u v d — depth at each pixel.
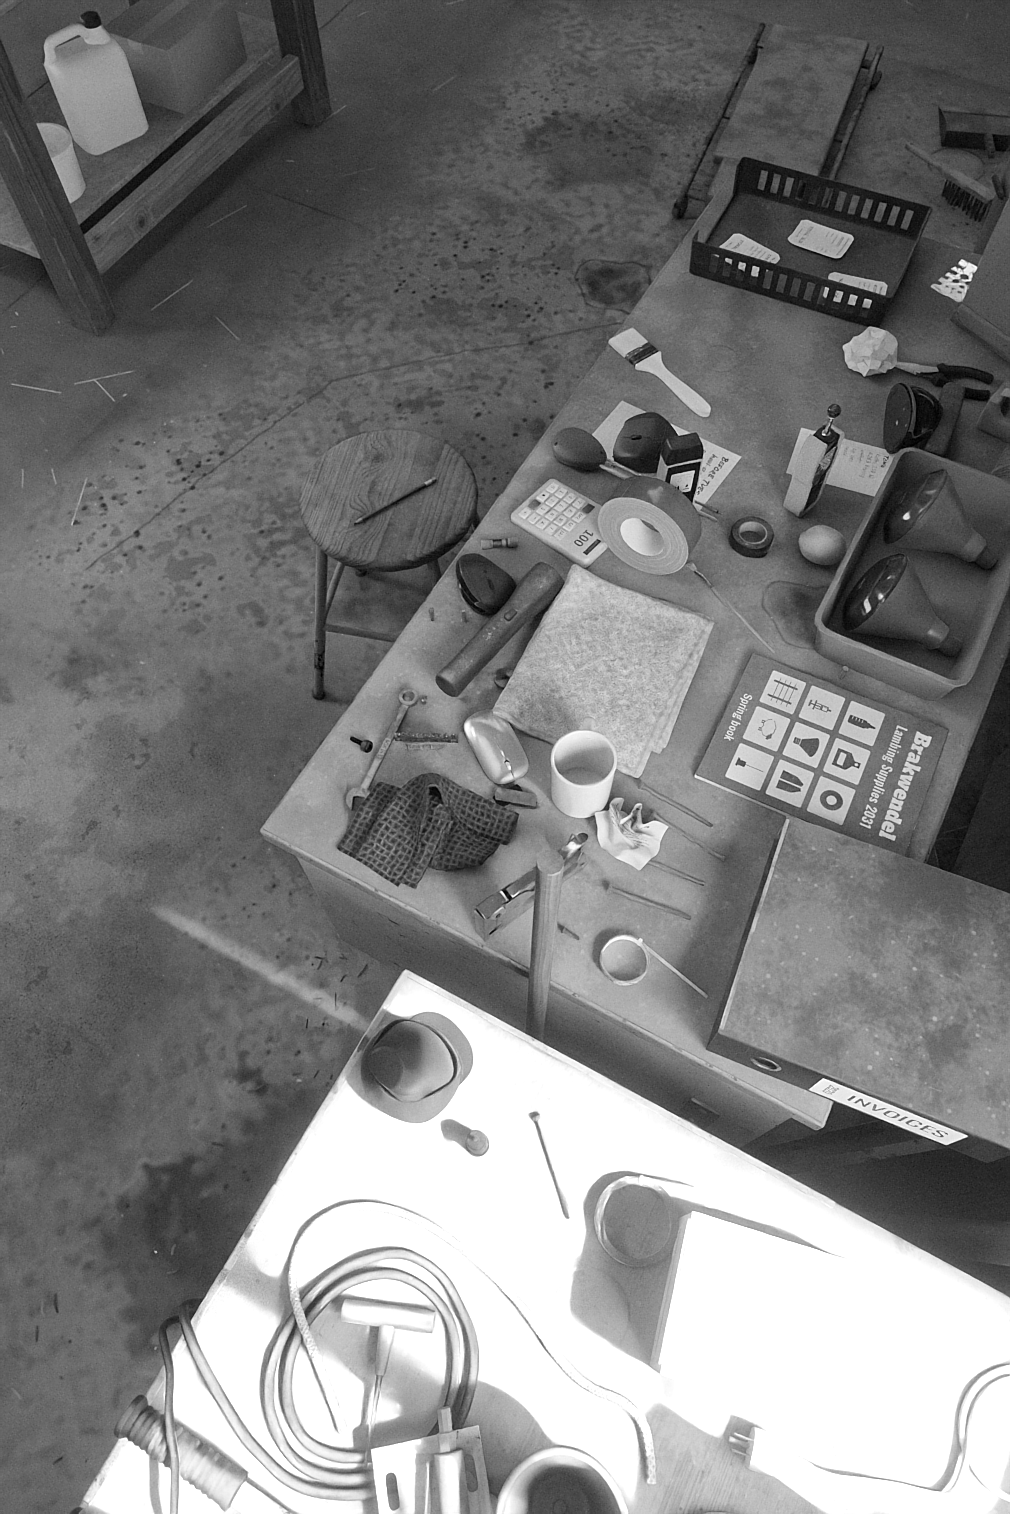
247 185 2.968
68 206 2.422
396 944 1.497
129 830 2.033
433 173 2.987
